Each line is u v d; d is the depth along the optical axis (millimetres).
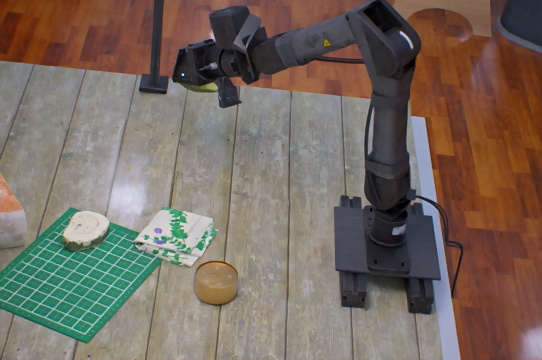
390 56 2011
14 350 1978
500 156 4291
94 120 2554
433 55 4841
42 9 4797
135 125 2555
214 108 2644
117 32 4713
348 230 2261
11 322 2030
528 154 4321
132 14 4845
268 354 2035
